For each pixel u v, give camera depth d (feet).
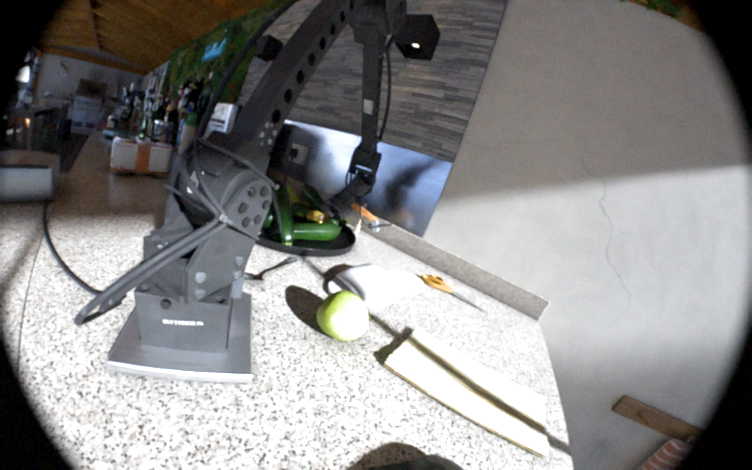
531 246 2.020
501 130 2.095
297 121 3.425
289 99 0.761
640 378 1.375
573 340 1.794
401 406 0.741
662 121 1.252
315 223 1.979
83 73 10.785
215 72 4.984
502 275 2.168
